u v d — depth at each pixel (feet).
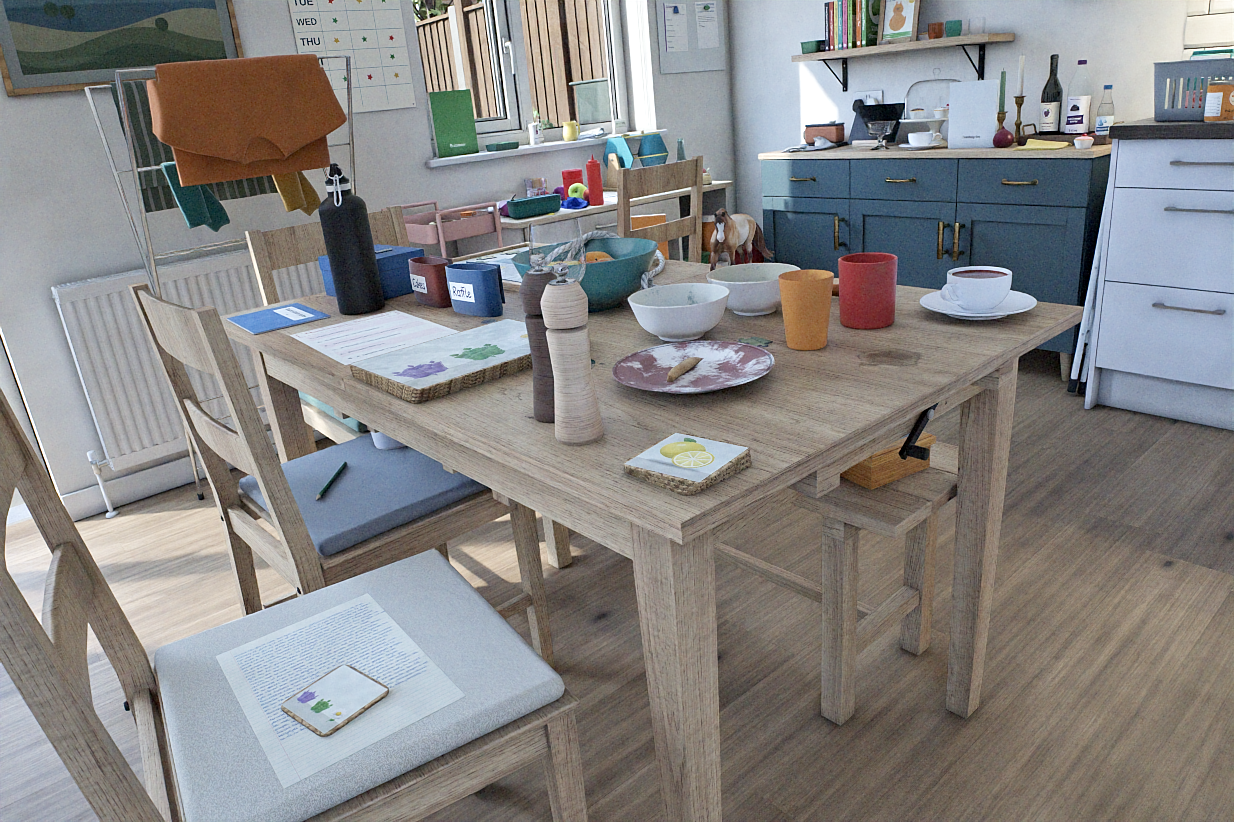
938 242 10.100
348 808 2.726
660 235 9.742
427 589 3.794
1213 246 7.556
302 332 4.960
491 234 10.193
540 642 5.507
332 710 3.027
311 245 7.087
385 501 4.724
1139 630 5.398
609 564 6.873
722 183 11.692
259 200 9.232
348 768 2.762
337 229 5.077
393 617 3.602
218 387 9.068
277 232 6.881
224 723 3.029
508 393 3.512
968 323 3.850
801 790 4.458
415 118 10.228
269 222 9.358
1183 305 7.904
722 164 13.930
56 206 7.967
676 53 12.713
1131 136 7.738
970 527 4.398
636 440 2.898
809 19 12.204
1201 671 4.965
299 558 4.224
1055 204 9.098
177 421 8.849
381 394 3.673
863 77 11.844
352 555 4.412
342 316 5.280
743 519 2.990
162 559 7.665
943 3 10.649
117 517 8.650
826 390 3.187
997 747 4.593
